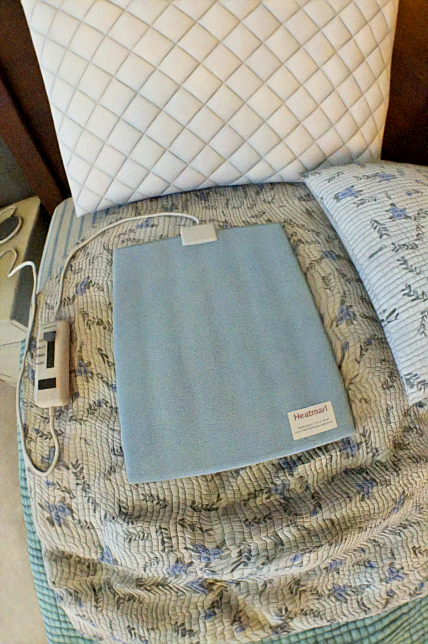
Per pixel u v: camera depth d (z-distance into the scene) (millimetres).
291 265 384
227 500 267
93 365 342
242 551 220
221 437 286
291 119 337
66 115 301
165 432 290
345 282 389
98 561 239
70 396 322
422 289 258
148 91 281
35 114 383
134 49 235
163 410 300
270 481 280
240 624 186
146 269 386
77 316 371
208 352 330
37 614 557
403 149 596
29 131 400
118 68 252
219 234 411
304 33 238
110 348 351
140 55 243
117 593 210
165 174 392
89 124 308
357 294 380
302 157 393
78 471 277
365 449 286
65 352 331
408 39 301
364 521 221
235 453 278
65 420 308
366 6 205
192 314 352
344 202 346
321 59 267
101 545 241
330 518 231
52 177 519
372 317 363
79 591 206
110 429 304
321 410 295
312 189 398
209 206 462
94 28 206
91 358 345
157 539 228
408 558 203
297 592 208
